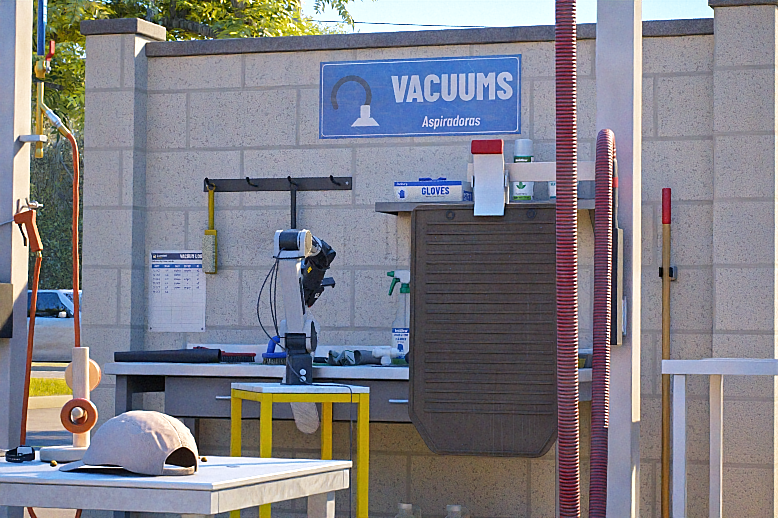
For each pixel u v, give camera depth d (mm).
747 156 6103
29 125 5786
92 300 6824
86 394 3603
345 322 6621
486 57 6495
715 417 5297
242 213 6761
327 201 6661
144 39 6880
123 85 6819
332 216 6652
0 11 5732
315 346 5613
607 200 4911
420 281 5276
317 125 6684
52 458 3545
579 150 6381
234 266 6763
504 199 5204
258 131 6754
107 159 6828
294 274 5527
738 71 6123
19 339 5727
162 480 3152
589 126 6374
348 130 6644
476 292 5219
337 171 6653
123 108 6816
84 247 6843
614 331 5010
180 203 6840
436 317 5255
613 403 5090
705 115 6251
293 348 5590
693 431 6222
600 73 5138
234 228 6769
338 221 6645
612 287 5017
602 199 4910
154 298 6854
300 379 5551
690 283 6245
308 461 3667
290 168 6710
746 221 6095
